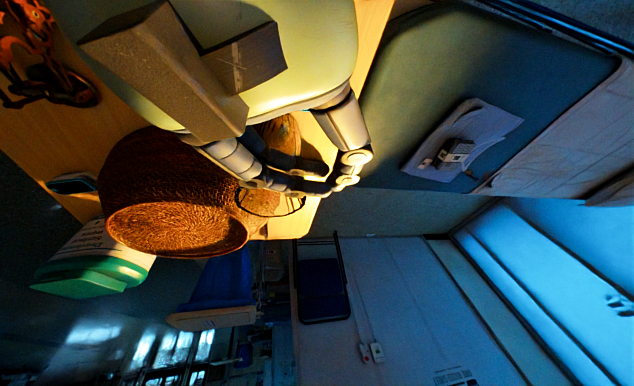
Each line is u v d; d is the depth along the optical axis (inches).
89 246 13.78
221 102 1.99
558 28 24.26
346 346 60.12
